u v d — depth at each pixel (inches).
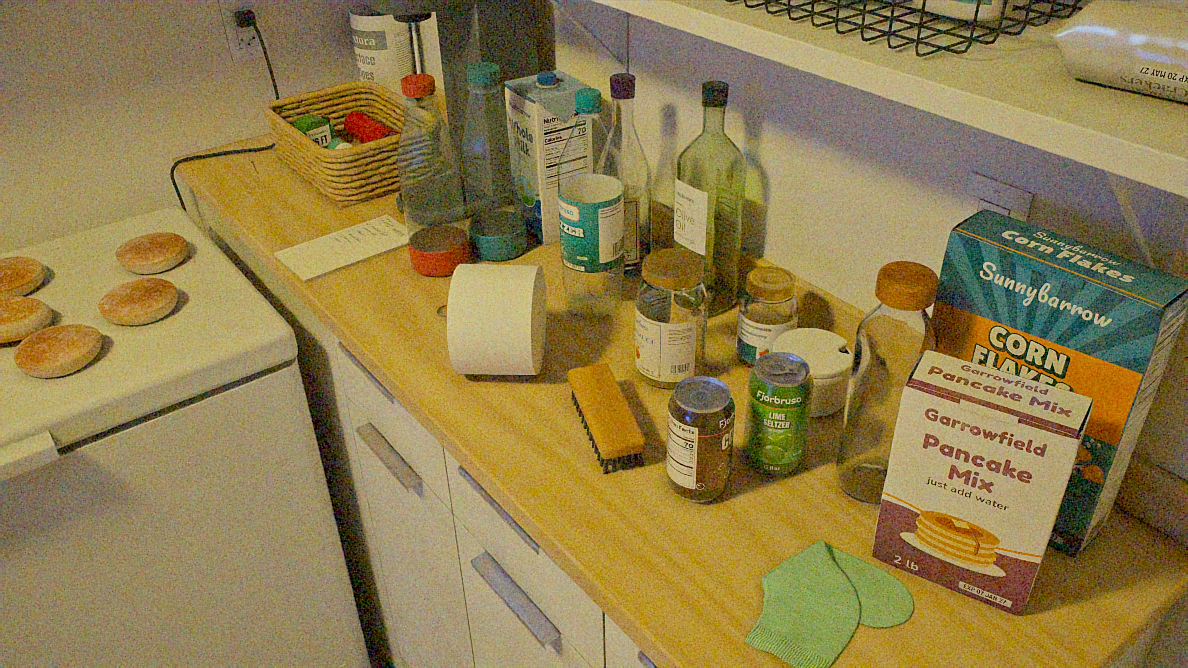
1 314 52.07
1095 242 35.00
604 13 53.38
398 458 51.85
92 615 53.47
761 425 37.94
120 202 67.67
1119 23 23.98
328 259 55.01
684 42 48.95
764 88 45.59
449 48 57.37
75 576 51.77
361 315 50.35
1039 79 25.81
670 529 37.03
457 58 57.02
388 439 52.62
